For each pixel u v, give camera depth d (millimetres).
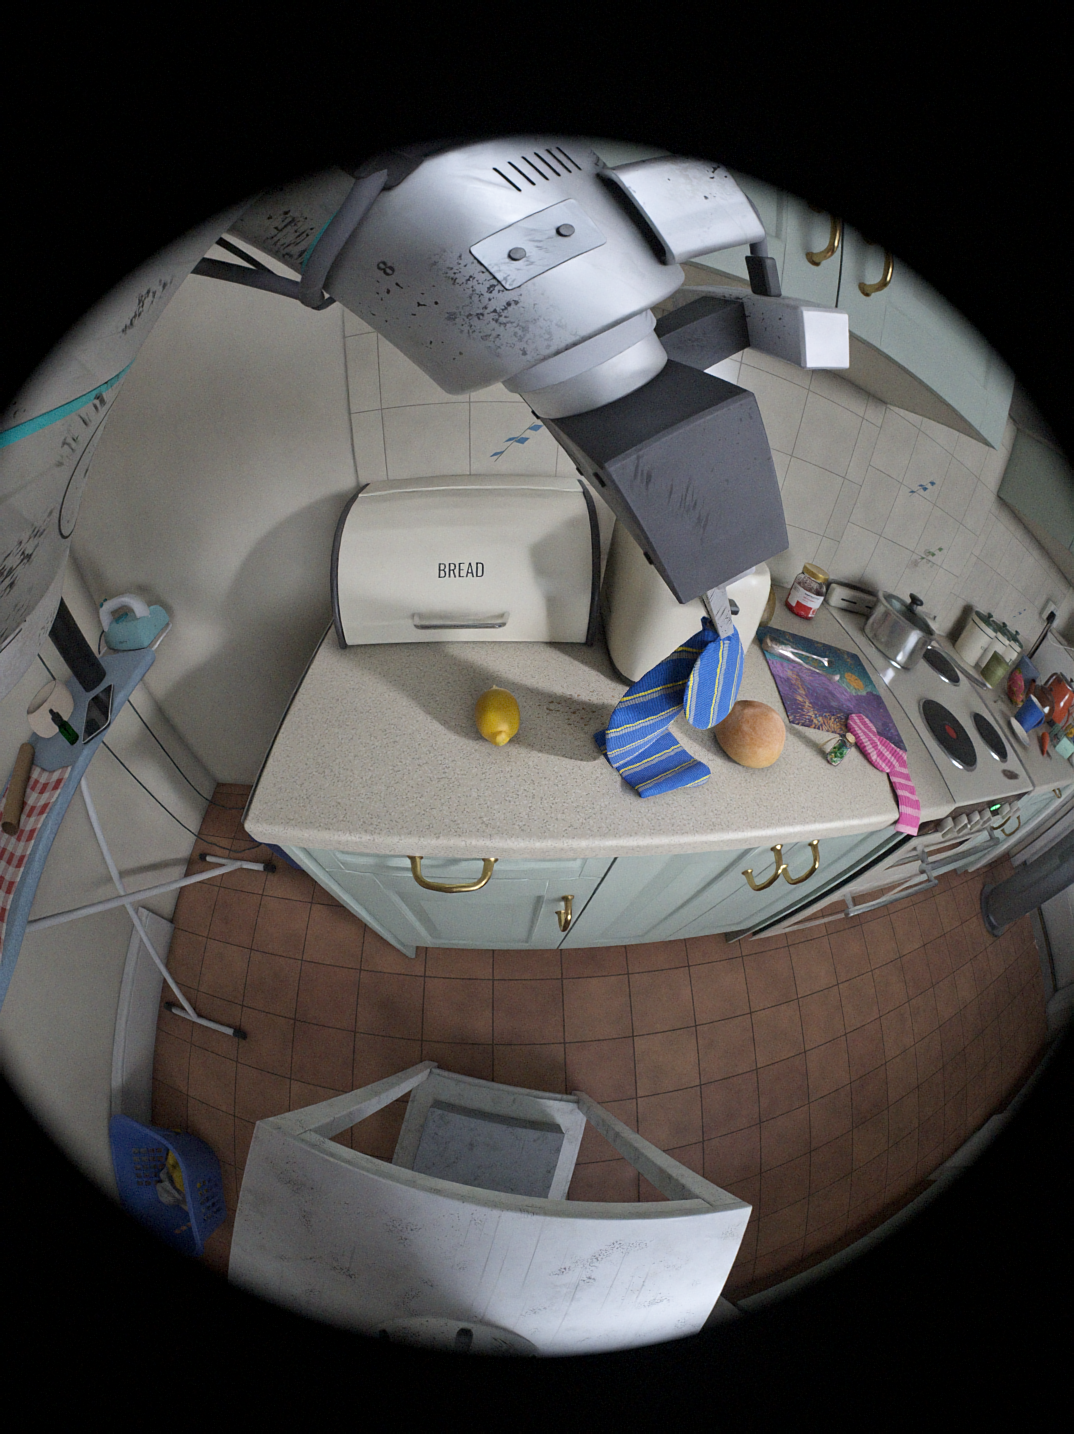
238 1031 824
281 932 1076
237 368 377
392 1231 140
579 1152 714
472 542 484
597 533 488
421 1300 86
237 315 288
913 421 377
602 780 419
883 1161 454
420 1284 101
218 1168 487
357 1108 335
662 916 785
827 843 536
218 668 945
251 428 484
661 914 758
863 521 606
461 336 69
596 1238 144
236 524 637
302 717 458
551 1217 161
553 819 388
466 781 411
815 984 992
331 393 468
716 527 113
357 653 536
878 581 718
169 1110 573
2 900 241
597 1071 879
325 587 793
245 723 1133
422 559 484
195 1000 864
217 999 888
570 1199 608
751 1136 685
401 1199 165
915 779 432
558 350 71
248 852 1238
